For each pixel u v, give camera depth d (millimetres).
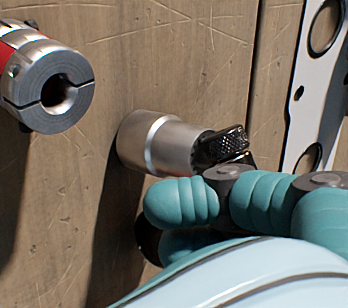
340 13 359
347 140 467
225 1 272
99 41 225
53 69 172
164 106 273
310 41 344
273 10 305
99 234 280
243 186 109
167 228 116
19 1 193
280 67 337
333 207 87
